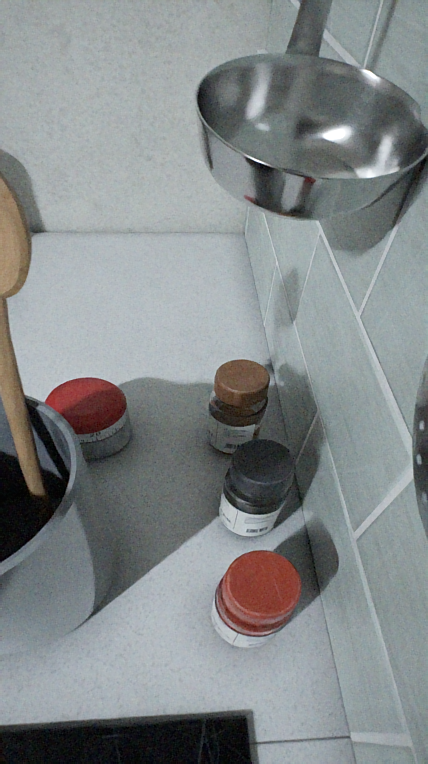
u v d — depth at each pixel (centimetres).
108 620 32.4
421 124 18.7
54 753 27.0
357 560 26.7
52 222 65.3
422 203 18.8
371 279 24.0
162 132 56.2
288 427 42.6
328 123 21.6
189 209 64.8
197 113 17.0
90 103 53.2
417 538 19.8
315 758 27.8
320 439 33.1
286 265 42.0
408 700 20.9
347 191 16.7
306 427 36.6
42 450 30.7
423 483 12.7
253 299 57.4
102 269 60.3
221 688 30.0
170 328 53.2
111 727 28.0
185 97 53.2
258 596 24.5
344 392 28.1
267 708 29.4
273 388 47.6
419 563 19.7
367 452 24.8
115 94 52.6
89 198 62.7
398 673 21.8
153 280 59.2
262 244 53.3
